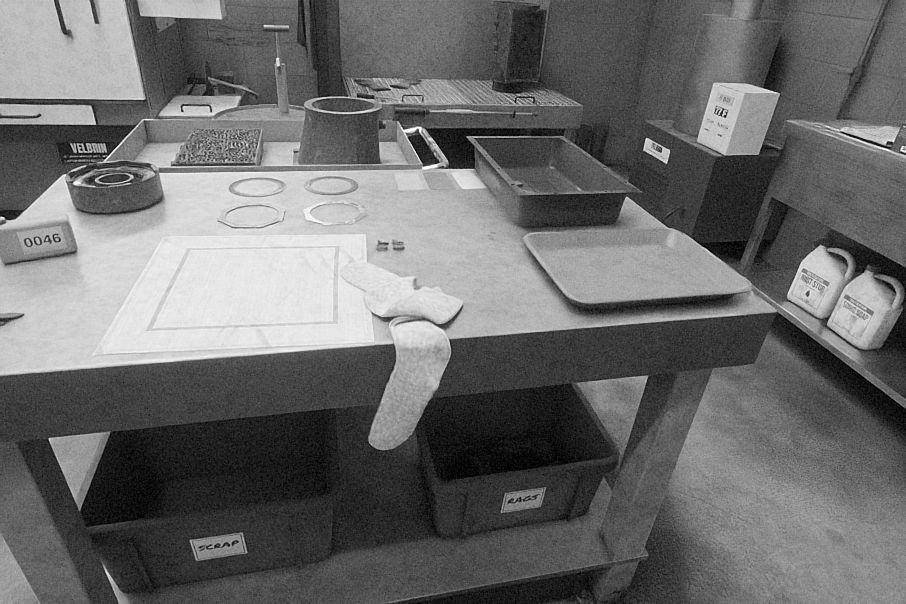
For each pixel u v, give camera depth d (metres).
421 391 0.827
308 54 3.734
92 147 2.845
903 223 1.833
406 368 0.809
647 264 1.047
